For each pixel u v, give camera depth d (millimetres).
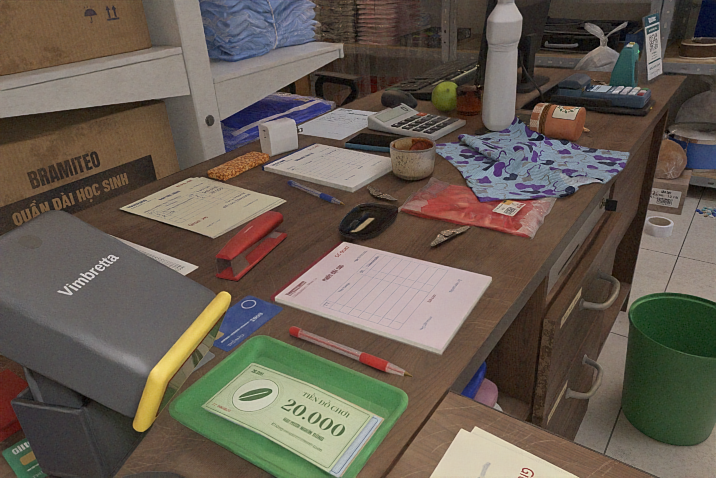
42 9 889
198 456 440
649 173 1572
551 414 953
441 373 509
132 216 859
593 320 1111
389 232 765
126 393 247
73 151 980
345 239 753
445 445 437
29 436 303
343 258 695
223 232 791
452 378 503
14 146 901
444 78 1524
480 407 470
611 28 2548
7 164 898
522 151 920
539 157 969
